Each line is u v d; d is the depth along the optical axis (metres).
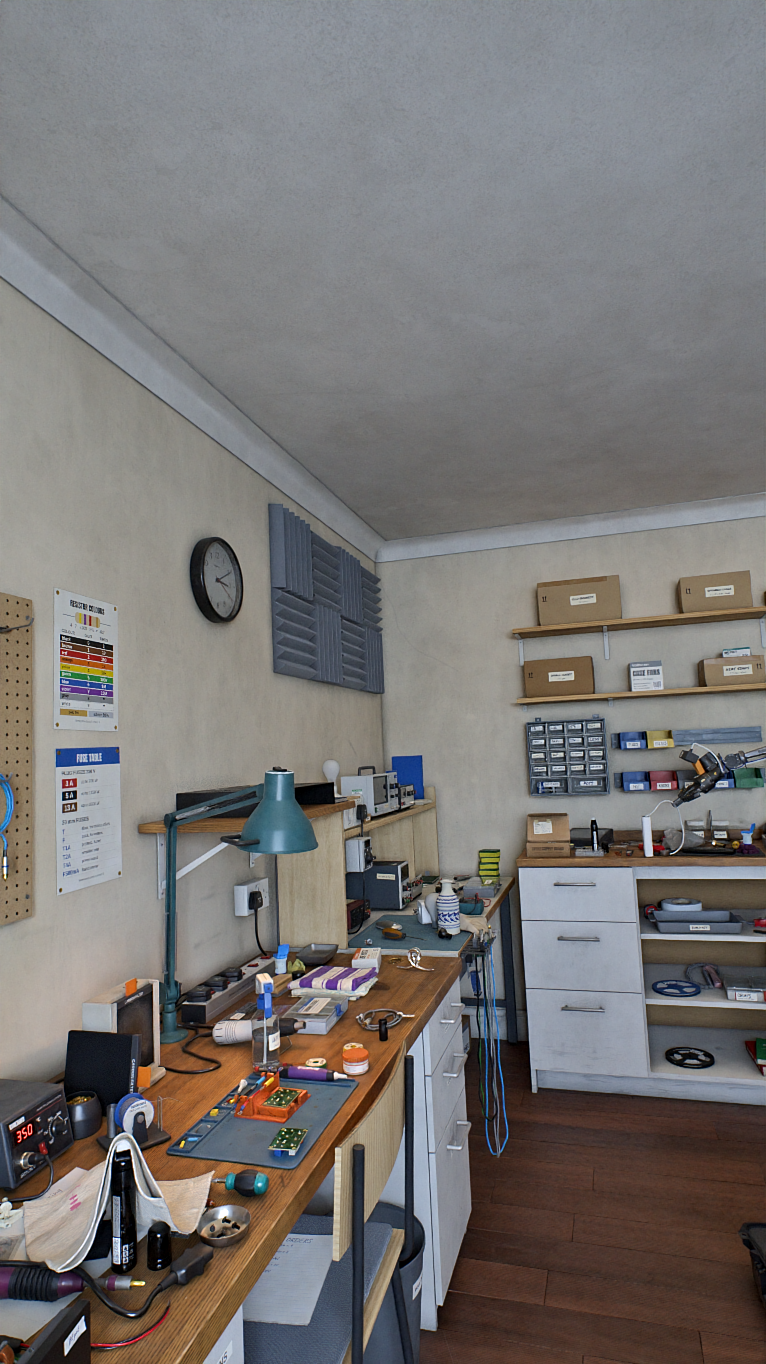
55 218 1.453
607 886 2.890
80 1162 1.149
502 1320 1.770
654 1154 2.450
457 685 3.683
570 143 1.328
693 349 2.049
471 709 3.654
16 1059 1.393
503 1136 2.608
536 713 3.563
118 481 1.818
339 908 2.355
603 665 3.492
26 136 1.262
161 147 1.297
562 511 3.416
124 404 1.863
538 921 2.953
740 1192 2.226
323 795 2.235
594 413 2.418
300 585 2.767
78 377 1.702
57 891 1.522
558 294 1.771
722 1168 2.353
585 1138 2.570
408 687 3.754
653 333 1.960
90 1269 0.903
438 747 3.686
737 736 3.302
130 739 1.791
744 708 3.305
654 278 1.727
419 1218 1.776
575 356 2.058
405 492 3.072
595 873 2.906
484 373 2.128
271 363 2.022
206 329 1.849
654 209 1.503
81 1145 1.200
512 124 1.282
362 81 1.187
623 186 1.437
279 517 2.643
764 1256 1.769
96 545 1.721
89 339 1.740
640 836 3.372
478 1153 2.505
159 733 1.907
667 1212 2.147
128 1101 1.204
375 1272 1.285
